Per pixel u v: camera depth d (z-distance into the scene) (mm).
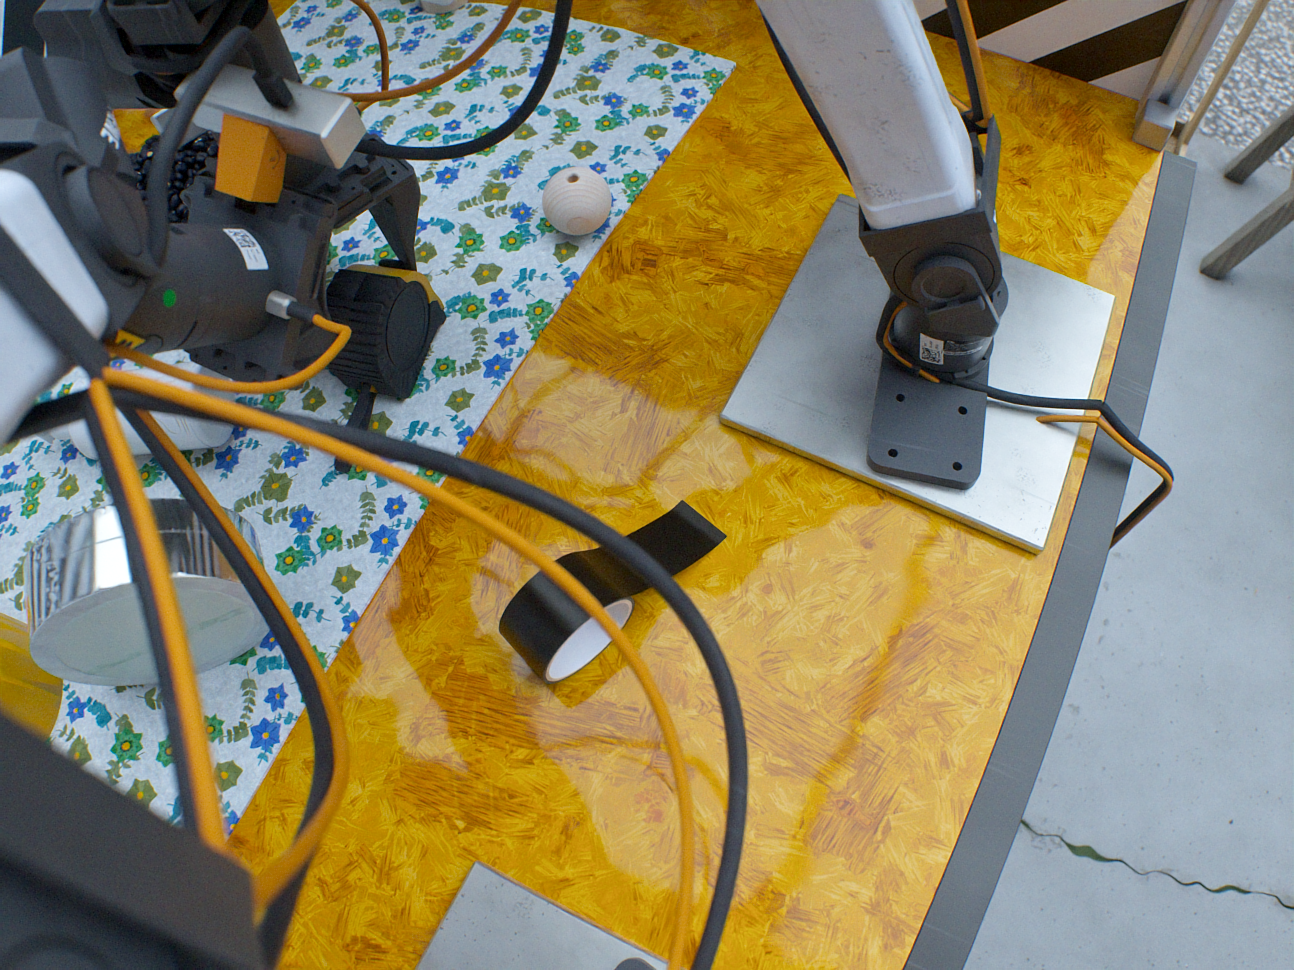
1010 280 574
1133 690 1278
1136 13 600
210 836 138
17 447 580
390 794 465
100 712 488
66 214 225
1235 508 1395
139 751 478
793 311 571
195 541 416
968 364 517
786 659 485
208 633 458
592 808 456
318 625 507
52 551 391
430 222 638
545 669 442
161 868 115
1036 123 655
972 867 431
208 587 418
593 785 462
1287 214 1393
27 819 95
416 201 502
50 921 98
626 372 571
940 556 504
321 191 462
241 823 461
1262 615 1310
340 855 451
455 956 416
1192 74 592
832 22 320
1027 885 1170
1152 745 1239
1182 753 1229
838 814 447
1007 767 452
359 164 464
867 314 567
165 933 110
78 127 291
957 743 458
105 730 483
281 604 340
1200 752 1227
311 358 474
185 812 145
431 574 520
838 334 561
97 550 389
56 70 287
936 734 461
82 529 394
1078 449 528
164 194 266
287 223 384
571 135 669
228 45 291
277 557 528
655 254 613
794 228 616
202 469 559
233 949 121
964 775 450
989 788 448
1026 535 494
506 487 261
